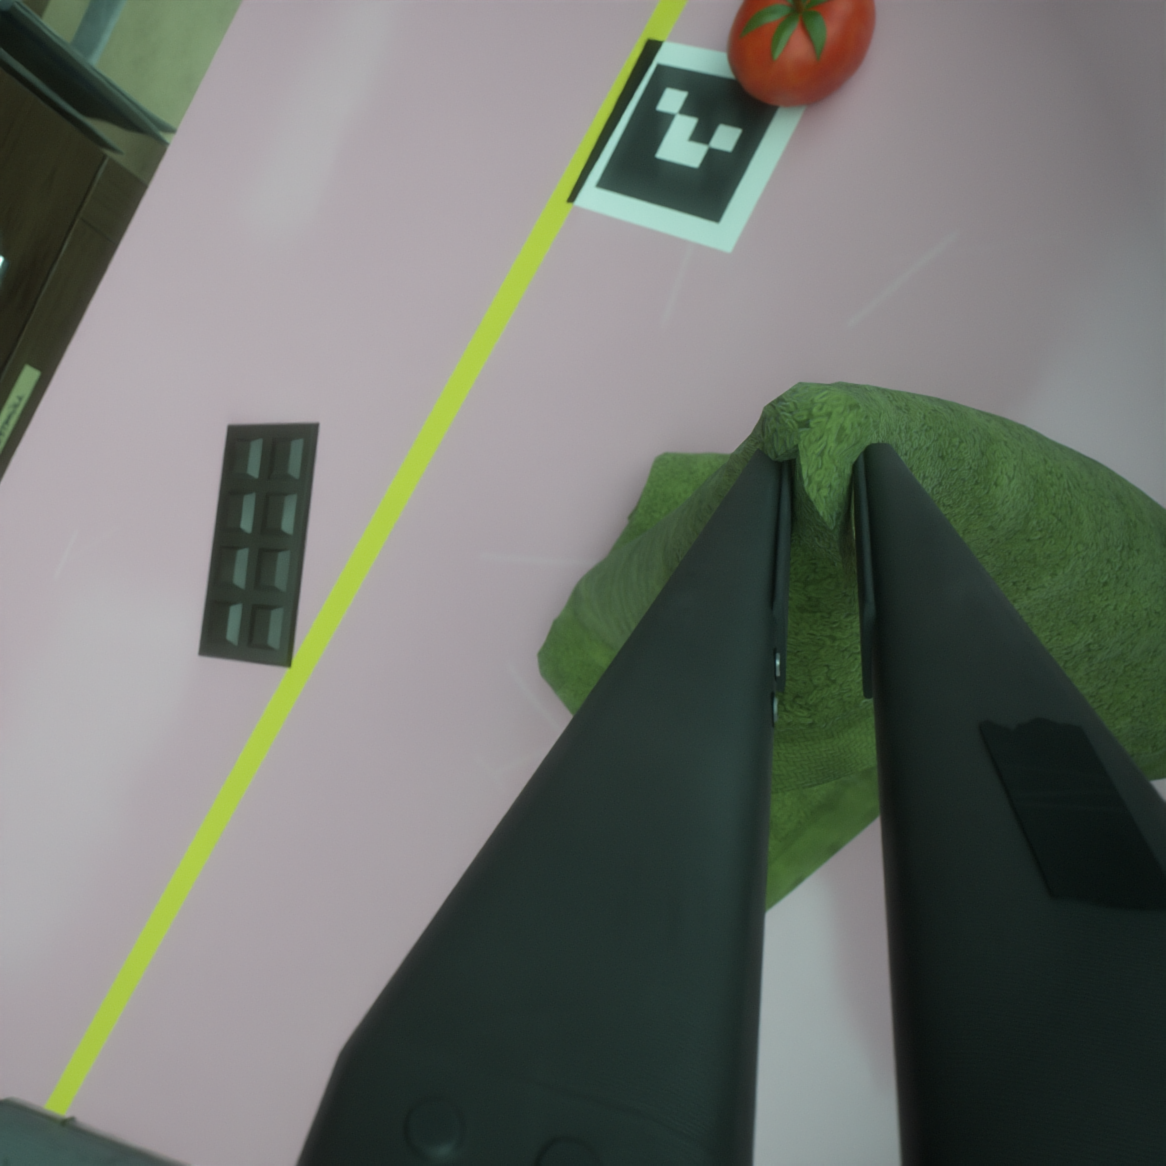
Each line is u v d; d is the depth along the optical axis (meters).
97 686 0.645
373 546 0.558
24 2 2.088
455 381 0.550
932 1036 0.079
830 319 0.456
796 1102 0.408
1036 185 0.423
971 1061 0.076
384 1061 0.087
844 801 0.399
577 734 0.116
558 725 0.486
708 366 0.480
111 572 0.656
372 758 0.535
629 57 0.531
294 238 0.627
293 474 0.588
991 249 0.427
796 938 0.419
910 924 0.088
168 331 0.669
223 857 0.572
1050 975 0.079
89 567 0.668
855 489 0.151
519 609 0.507
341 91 0.629
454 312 0.558
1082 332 0.405
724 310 0.481
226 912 0.564
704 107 0.504
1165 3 0.411
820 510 0.150
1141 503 0.217
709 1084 0.080
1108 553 0.204
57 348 0.905
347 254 0.604
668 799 0.104
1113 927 0.081
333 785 0.544
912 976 0.084
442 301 0.563
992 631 0.114
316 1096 0.516
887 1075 0.394
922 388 0.431
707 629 0.126
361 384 0.582
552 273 0.532
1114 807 0.090
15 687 0.683
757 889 0.097
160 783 0.605
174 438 0.649
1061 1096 0.072
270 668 0.579
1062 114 0.423
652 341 0.497
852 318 0.451
